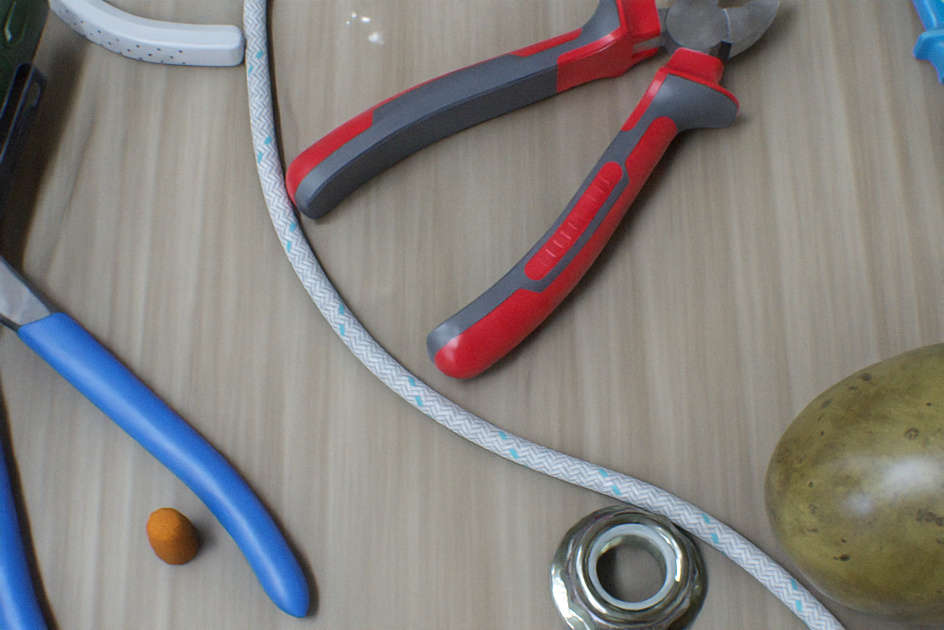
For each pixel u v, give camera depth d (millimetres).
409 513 451
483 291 475
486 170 488
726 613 442
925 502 386
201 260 477
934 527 386
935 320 473
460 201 485
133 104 495
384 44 504
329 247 479
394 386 458
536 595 443
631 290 475
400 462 456
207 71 499
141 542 446
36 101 463
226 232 480
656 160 474
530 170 489
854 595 405
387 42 504
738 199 486
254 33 496
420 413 461
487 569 445
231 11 507
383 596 442
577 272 461
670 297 475
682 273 477
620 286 476
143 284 474
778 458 413
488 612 441
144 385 455
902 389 401
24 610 428
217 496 440
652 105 472
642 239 481
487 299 452
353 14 507
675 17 487
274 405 461
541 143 492
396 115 472
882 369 414
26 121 458
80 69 499
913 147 494
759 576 440
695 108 475
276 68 500
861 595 403
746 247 481
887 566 393
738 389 465
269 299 473
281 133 492
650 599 426
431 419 460
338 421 460
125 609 440
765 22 487
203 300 472
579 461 449
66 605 440
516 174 488
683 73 471
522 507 452
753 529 450
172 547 429
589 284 476
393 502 452
